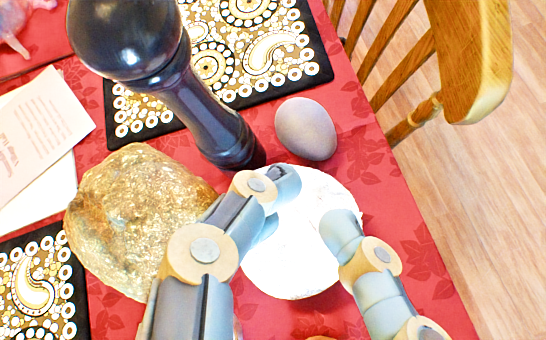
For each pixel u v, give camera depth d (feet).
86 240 0.894
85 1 0.423
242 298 1.027
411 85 3.696
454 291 0.912
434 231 3.192
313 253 0.701
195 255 0.185
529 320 2.822
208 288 0.171
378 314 0.274
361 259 0.309
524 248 2.990
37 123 1.409
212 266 0.186
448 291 0.915
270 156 1.153
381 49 1.487
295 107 0.976
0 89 1.553
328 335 0.945
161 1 0.453
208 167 1.192
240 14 1.362
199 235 0.200
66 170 1.309
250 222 0.235
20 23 1.649
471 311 2.931
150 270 0.895
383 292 0.282
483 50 0.841
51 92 1.443
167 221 0.898
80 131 1.345
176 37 0.483
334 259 0.718
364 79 1.720
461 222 3.165
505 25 0.826
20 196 1.319
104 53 0.443
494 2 0.838
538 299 2.853
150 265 0.890
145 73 0.485
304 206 0.715
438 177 3.335
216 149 0.858
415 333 0.250
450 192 3.268
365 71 1.674
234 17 1.364
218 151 0.868
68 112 1.390
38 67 1.530
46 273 1.188
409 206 1.004
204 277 0.177
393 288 0.283
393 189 1.030
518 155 3.237
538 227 3.016
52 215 1.274
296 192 0.314
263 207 0.261
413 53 1.246
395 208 1.011
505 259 2.995
